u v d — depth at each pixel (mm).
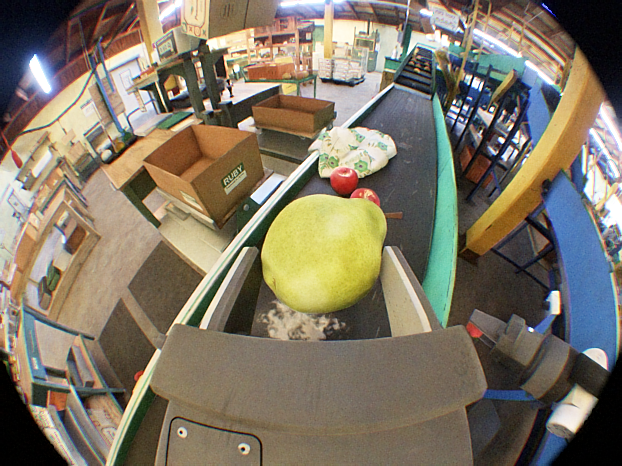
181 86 1475
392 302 86
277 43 3152
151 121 854
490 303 1058
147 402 220
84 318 883
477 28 1638
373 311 362
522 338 117
